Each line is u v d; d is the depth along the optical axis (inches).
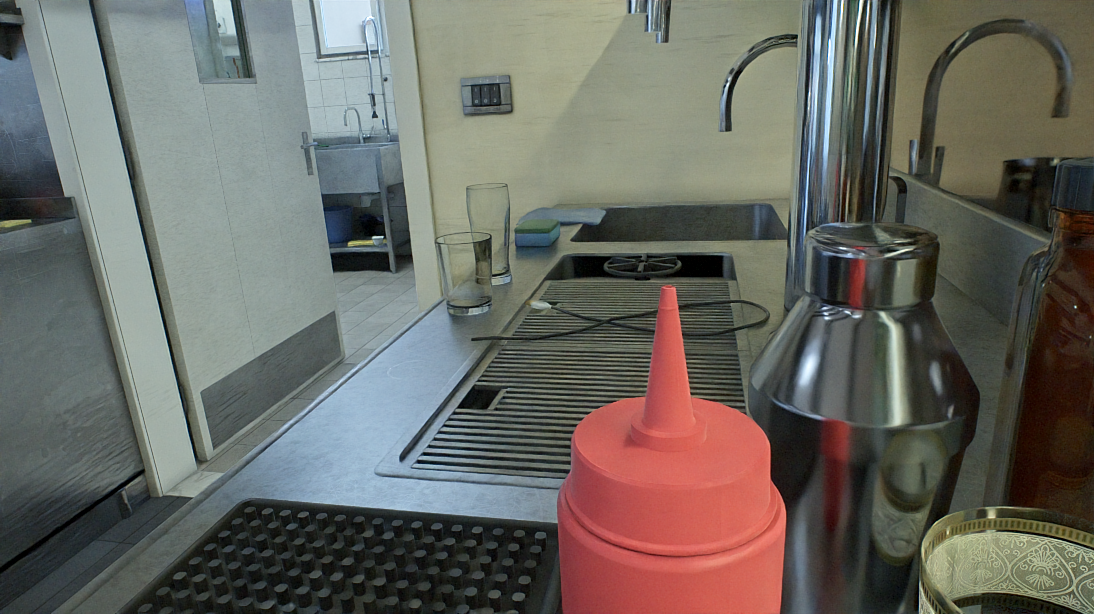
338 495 17.96
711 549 5.40
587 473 5.77
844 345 9.57
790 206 24.55
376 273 196.82
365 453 20.06
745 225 58.90
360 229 219.28
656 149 60.87
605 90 60.29
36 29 70.10
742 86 57.78
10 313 68.35
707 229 59.69
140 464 84.77
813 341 9.89
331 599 13.72
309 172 118.18
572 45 59.74
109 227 78.50
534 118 62.37
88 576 72.06
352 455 19.99
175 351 89.81
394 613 13.29
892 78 21.97
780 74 56.87
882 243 9.27
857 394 9.35
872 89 21.71
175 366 93.03
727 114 47.91
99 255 77.28
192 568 14.82
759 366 10.82
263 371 106.33
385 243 198.24
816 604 10.72
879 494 9.59
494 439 20.77
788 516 10.57
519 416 22.34
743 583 5.50
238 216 100.23
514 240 48.80
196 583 14.23
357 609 13.65
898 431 9.15
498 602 13.30
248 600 13.58
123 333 80.59
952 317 28.28
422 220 67.24
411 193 66.63
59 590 70.11
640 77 59.33
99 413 78.83
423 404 23.11
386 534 15.44
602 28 58.79
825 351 9.72
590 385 24.44
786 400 9.95
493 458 19.84
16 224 72.94
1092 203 9.89
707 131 59.48
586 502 5.86
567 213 55.93
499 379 25.21
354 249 194.91
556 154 62.93
